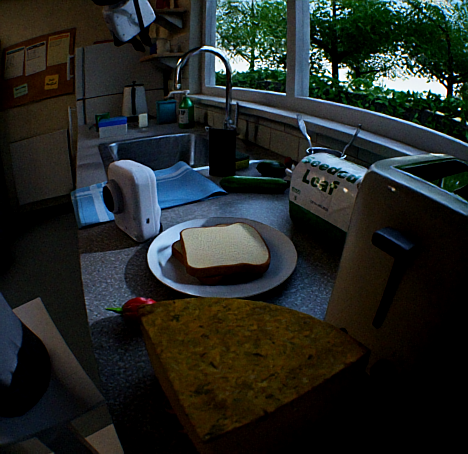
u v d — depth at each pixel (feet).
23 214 8.156
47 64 6.657
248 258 1.333
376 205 0.740
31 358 1.253
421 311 0.638
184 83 5.355
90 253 1.525
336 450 0.635
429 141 1.845
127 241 1.645
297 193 1.697
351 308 0.864
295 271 1.429
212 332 0.652
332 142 2.490
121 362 0.932
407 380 0.694
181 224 1.687
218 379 0.542
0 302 1.163
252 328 0.662
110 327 1.076
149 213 1.552
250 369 0.562
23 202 7.913
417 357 0.658
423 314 0.633
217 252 1.359
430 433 0.588
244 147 3.479
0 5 4.322
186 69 5.131
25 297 5.291
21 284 5.645
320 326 0.655
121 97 5.945
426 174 0.897
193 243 1.409
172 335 0.641
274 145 3.277
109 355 0.953
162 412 0.772
